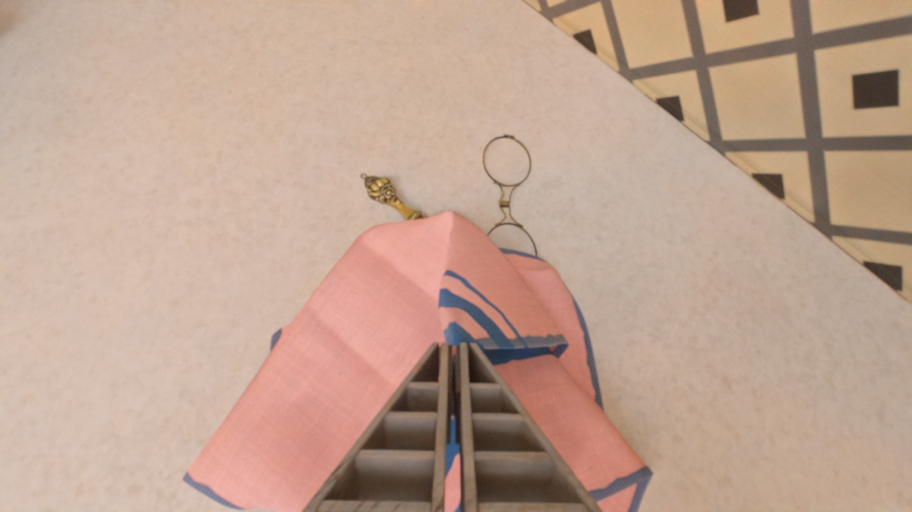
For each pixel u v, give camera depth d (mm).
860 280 263
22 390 201
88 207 244
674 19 274
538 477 79
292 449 186
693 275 256
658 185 283
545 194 273
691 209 276
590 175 282
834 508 206
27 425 195
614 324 238
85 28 305
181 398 205
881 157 231
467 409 92
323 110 288
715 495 205
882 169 234
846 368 238
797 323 247
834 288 259
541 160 284
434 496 69
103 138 265
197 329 220
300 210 254
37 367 206
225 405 205
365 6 337
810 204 273
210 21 317
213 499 186
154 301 224
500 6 350
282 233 247
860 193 248
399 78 306
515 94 308
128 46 300
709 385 228
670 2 270
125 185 252
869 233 256
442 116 294
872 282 263
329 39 318
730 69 265
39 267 227
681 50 281
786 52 238
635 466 191
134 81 287
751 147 281
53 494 184
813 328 247
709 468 210
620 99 314
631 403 220
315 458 185
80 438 194
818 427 222
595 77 322
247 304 227
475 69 316
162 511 185
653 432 215
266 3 330
